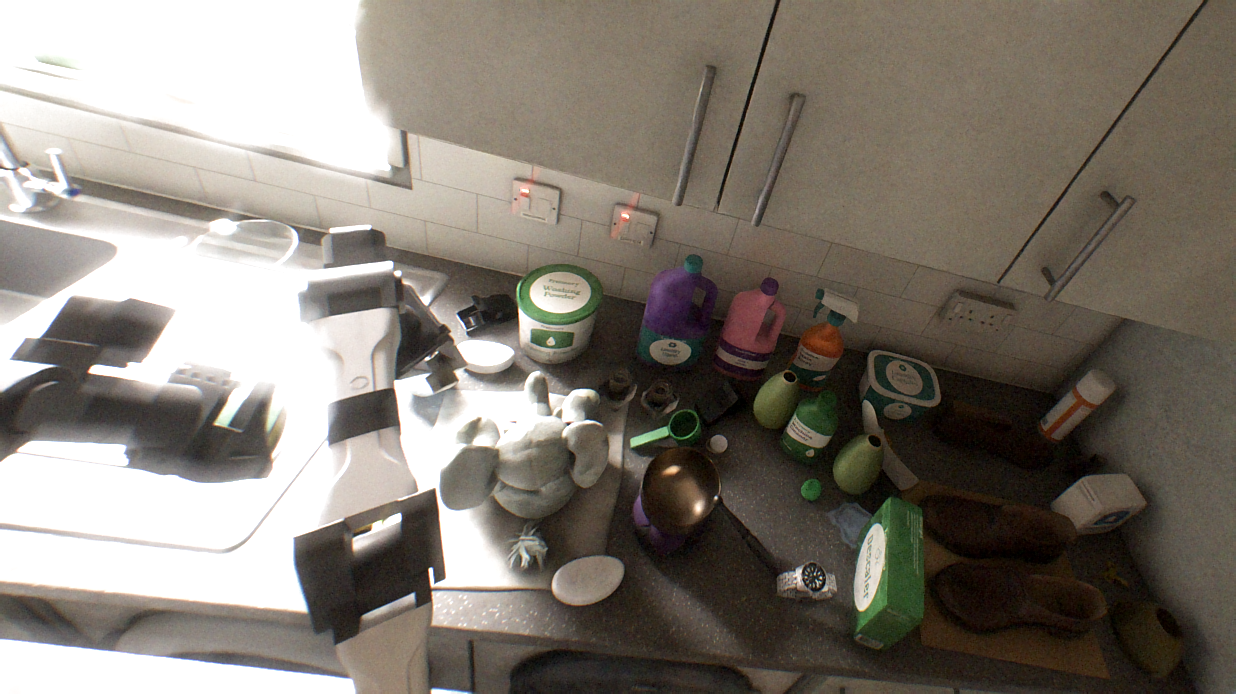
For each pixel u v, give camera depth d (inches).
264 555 26.26
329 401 17.96
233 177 39.35
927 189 25.26
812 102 22.69
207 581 24.93
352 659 16.89
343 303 19.86
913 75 22.04
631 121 23.15
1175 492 40.13
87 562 24.21
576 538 31.00
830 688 37.42
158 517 26.06
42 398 15.56
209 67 40.52
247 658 38.81
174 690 21.87
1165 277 28.56
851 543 35.88
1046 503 43.49
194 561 25.32
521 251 43.53
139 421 18.88
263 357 33.56
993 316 46.76
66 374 16.31
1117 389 47.34
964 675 31.79
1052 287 26.90
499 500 30.26
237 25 41.20
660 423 38.35
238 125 36.79
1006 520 39.85
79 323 17.55
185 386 20.74
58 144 37.71
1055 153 24.18
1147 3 20.45
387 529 18.61
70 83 35.02
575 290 39.01
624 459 35.51
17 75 34.17
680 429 38.19
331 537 15.88
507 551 29.47
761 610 31.12
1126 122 23.32
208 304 35.06
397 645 17.54
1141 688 34.41
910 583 29.66
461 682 39.90
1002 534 37.19
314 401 32.51
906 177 24.87
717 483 32.12
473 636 26.96
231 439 20.78
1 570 23.22
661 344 40.03
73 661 21.65
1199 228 26.68
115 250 36.42
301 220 41.62
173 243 37.38
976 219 26.28
